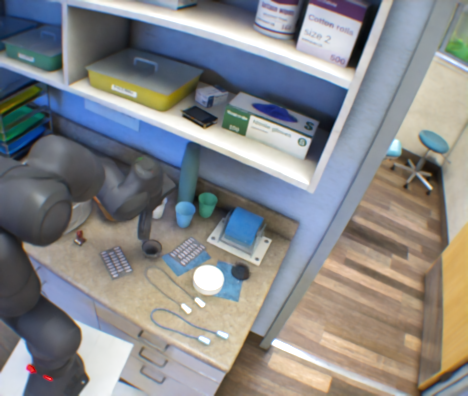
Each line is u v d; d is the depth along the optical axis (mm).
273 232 1418
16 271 521
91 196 684
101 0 816
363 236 2876
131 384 1690
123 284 1113
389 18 822
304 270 1503
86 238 1209
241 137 956
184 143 1366
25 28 1172
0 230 496
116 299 1068
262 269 1274
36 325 642
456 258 2238
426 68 845
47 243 507
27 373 881
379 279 2564
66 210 518
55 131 1613
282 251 1355
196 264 1233
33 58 1038
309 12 693
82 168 610
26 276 552
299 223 1355
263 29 778
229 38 726
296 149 925
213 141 916
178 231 1324
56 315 672
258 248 1332
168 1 817
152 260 1206
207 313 1103
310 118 972
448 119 3546
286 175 877
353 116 1035
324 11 677
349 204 1208
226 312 1119
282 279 1593
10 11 1293
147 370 1344
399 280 2593
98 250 1185
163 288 1136
